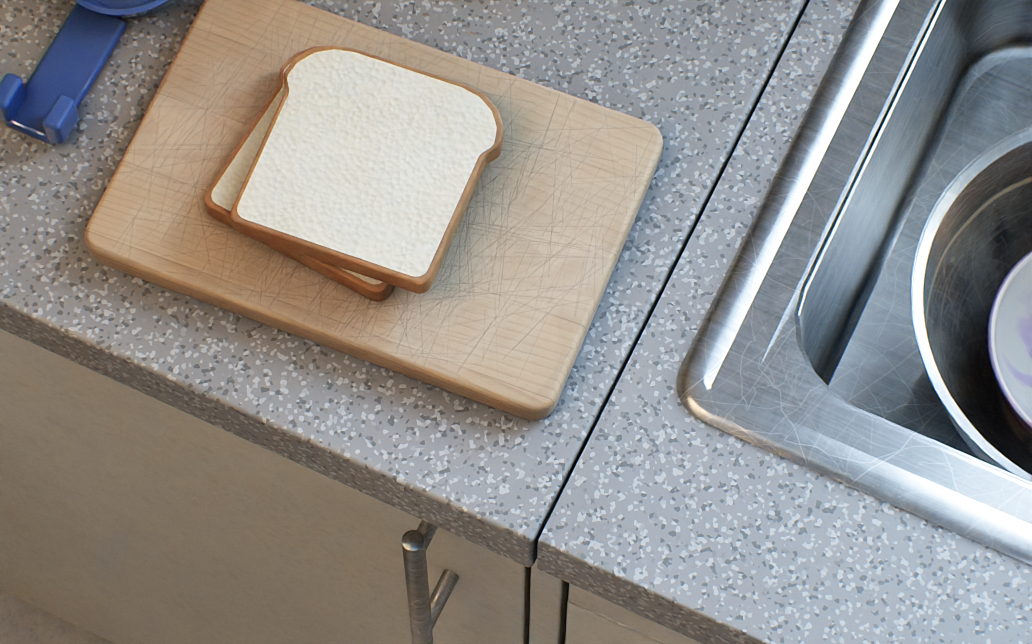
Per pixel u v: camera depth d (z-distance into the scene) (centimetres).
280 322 129.1
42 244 132.2
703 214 132.9
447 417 128.2
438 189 128.7
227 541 164.0
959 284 145.3
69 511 175.0
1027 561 125.0
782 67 136.5
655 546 125.4
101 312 130.6
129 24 137.6
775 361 129.2
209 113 133.5
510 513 126.1
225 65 134.7
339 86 131.2
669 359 129.5
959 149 153.8
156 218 131.0
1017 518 125.8
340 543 153.6
